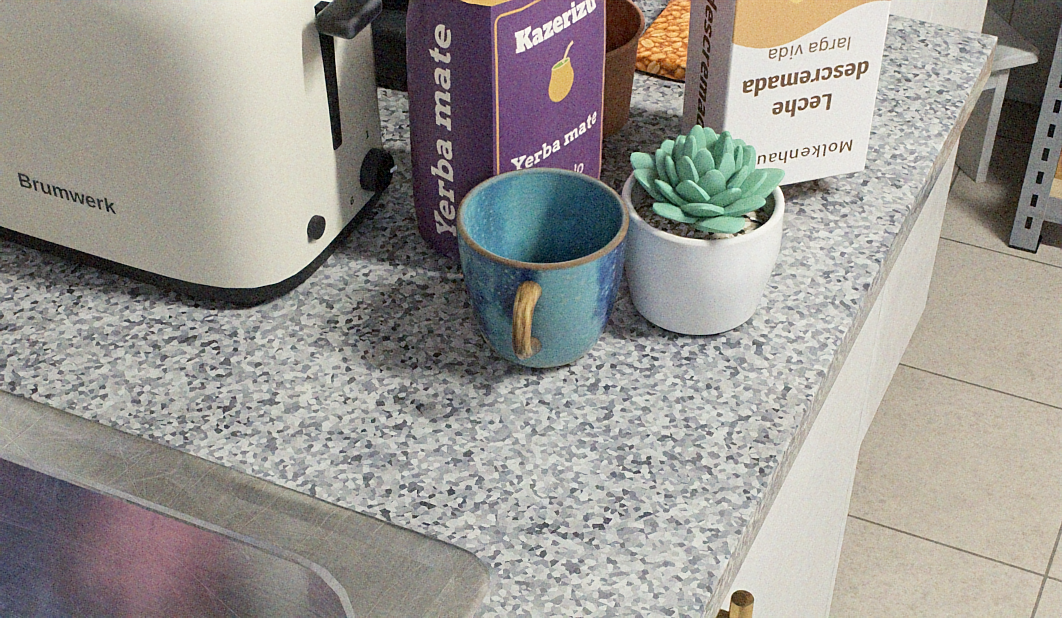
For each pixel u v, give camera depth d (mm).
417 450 828
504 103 857
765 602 1168
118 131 853
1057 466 2108
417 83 875
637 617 748
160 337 894
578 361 876
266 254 887
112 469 817
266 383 866
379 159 932
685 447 828
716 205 845
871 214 969
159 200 872
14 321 905
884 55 1098
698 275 851
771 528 1102
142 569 830
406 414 847
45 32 834
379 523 786
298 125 861
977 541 2015
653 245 851
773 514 1094
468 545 781
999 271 2401
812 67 911
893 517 2046
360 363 877
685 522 790
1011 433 2153
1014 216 2498
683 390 859
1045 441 2142
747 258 849
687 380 864
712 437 833
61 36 831
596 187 858
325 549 777
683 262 848
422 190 920
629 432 836
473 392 859
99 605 864
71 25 825
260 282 897
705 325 879
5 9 838
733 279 854
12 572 882
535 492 806
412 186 994
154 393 861
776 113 925
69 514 831
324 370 873
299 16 836
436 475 815
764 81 909
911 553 2002
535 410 849
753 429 837
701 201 847
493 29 829
